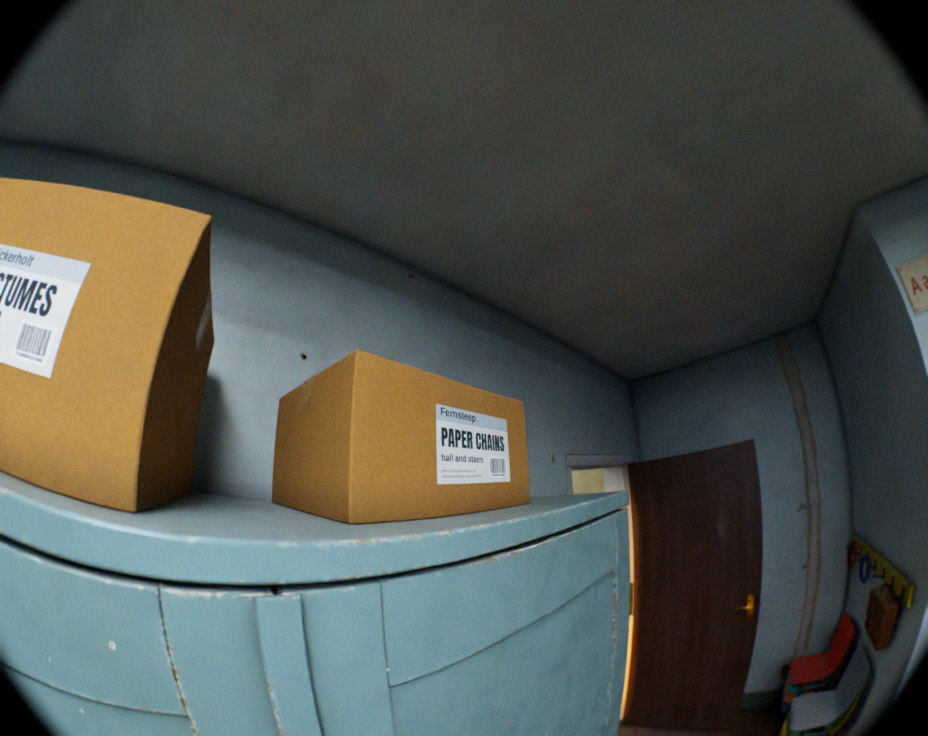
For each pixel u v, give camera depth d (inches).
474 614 9.53
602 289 43.37
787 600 36.60
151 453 6.85
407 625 7.83
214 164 19.87
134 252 6.46
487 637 9.54
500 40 13.88
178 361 9.31
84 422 4.68
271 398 23.24
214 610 4.68
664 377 78.95
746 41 8.13
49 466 3.48
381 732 5.67
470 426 17.29
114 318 5.83
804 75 7.38
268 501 18.13
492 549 10.95
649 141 20.37
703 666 40.17
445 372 37.46
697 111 16.14
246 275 23.79
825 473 39.36
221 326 21.45
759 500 46.10
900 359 14.11
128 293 6.24
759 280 37.04
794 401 49.60
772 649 33.29
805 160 15.34
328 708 5.22
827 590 28.62
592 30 12.19
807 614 30.30
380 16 11.70
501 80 16.96
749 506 47.47
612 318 51.62
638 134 19.95
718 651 39.49
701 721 31.82
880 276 15.56
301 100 16.79
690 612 48.81
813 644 24.44
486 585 10.29
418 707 7.02
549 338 57.98
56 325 4.26
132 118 11.57
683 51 11.58
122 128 11.76
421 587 8.61
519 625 10.73
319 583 7.21
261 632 4.99
